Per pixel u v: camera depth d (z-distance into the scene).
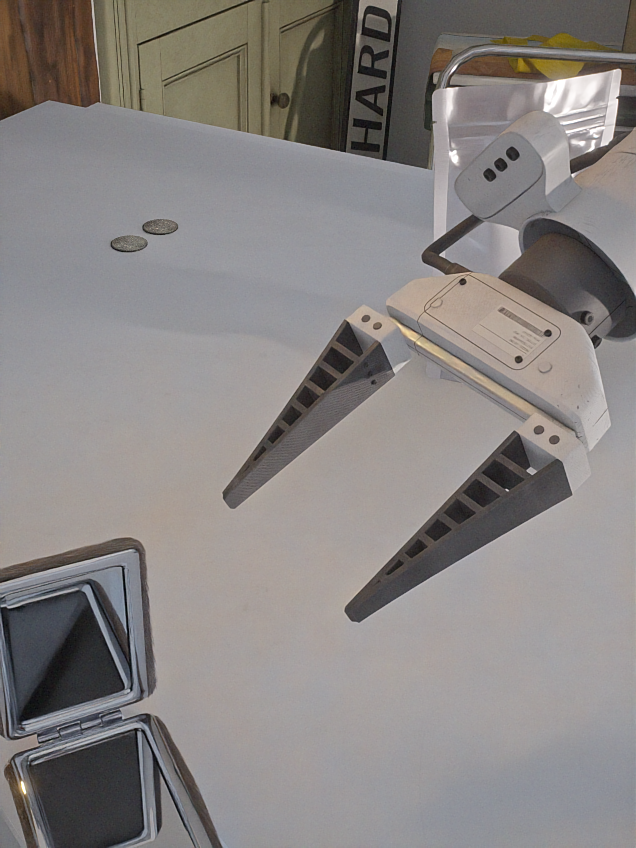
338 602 0.640
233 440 0.773
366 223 1.086
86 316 0.915
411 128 2.844
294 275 0.988
